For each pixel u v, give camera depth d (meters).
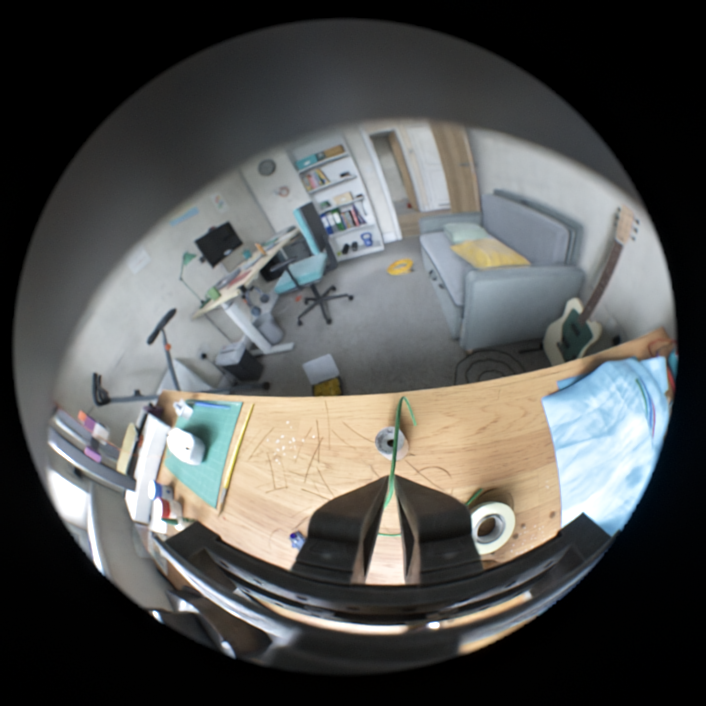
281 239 1.815
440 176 2.487
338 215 2.063
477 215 1.110
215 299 1.163
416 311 1.405
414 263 1.880
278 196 2.069
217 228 1.271
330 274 2.404
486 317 0.751
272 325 1.697
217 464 0.247
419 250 2.050
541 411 0.135
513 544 0.059
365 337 1.426
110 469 0.133
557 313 0.591
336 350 1.449
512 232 0.761
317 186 1.773
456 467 0.150
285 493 0.191
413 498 0.060
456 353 1.051
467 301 0.736
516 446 0.130
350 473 0.189
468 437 0.165
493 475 0.125
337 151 1.387
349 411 0.244
